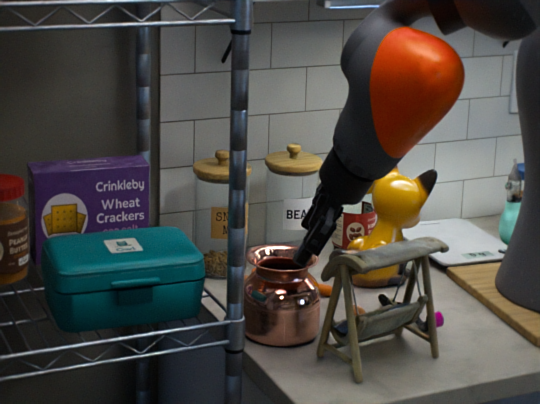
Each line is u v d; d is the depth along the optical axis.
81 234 1.653
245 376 1.713
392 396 1.573
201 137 2.024
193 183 2.039
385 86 1.472
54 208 1.770
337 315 1.832
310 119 2.111
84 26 1.416
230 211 1.574
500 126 2.305
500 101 2.290
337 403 1.548
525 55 1.804
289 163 1.981
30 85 1.878
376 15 1.523
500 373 1.653
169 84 1.973
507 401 1.689
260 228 2.121
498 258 2.057
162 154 1.999
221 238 1.938
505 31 1.465
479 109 2.272
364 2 1.838
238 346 1.618
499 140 2.313
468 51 2.227
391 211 1.940
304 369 1.643
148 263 1.562
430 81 1.449
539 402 1.718
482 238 2.153
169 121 1.990
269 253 1.775
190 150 2.021
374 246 1.935
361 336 1.644
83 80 1.915
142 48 1.894
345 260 1.589
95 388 2.063
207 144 2.032
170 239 1.646
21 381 1.998
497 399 1.646
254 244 2.123
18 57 1.859
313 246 1.620
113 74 1.936
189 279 1.584
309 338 1.724
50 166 1.781
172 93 1.980
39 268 1.962
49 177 1.755
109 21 1.910
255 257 1.750
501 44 2.258
